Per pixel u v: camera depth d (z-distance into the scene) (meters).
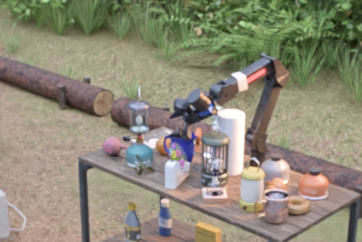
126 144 3.286
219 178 2.877
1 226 3.733
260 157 3.051
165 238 3.403
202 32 6.088
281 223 2.627
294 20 5.360
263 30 5.312
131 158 3.054
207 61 5.753
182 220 3.998
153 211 4.091
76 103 5.481
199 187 2.897
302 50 5.676
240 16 6.096
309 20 5.386
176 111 2.991
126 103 5.179
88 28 6.708
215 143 2.829
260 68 2.927
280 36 5.238
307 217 2.667
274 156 2.923
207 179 2.884
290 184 2.920
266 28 5.680
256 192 2.679
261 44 5.510
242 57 5.584
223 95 2.867
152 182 2.932
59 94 5.528
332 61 5.563
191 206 2.771
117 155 3.181
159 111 4.998
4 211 3.722
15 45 6.675
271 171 2.906
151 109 5.045
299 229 2.586
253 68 2.928
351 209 2.858
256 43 5.491
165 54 5.880
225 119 2.920
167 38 6.212
